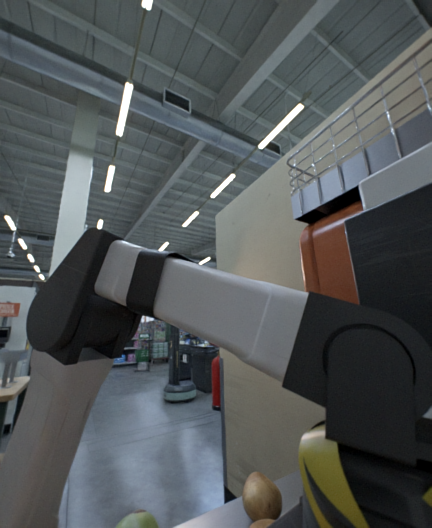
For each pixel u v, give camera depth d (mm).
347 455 124
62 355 212
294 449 1178
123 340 263
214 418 3230
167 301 189
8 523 204
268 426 1345
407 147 403
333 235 511
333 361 120
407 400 105
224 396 1757
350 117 1103
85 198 4871
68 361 210
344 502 110
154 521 349
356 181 475
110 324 243
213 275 178
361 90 1070
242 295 162
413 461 99
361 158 471
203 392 4648
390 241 347
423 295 307
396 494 111
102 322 234
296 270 1287
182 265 192
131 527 330
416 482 111
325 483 118
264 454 1349
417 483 111
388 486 114
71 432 232
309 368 129
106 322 238
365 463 120
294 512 189
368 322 122
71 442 234
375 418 108
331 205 614
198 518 449
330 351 121
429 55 856
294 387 130
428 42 386
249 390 1519
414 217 324
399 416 104
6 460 224
